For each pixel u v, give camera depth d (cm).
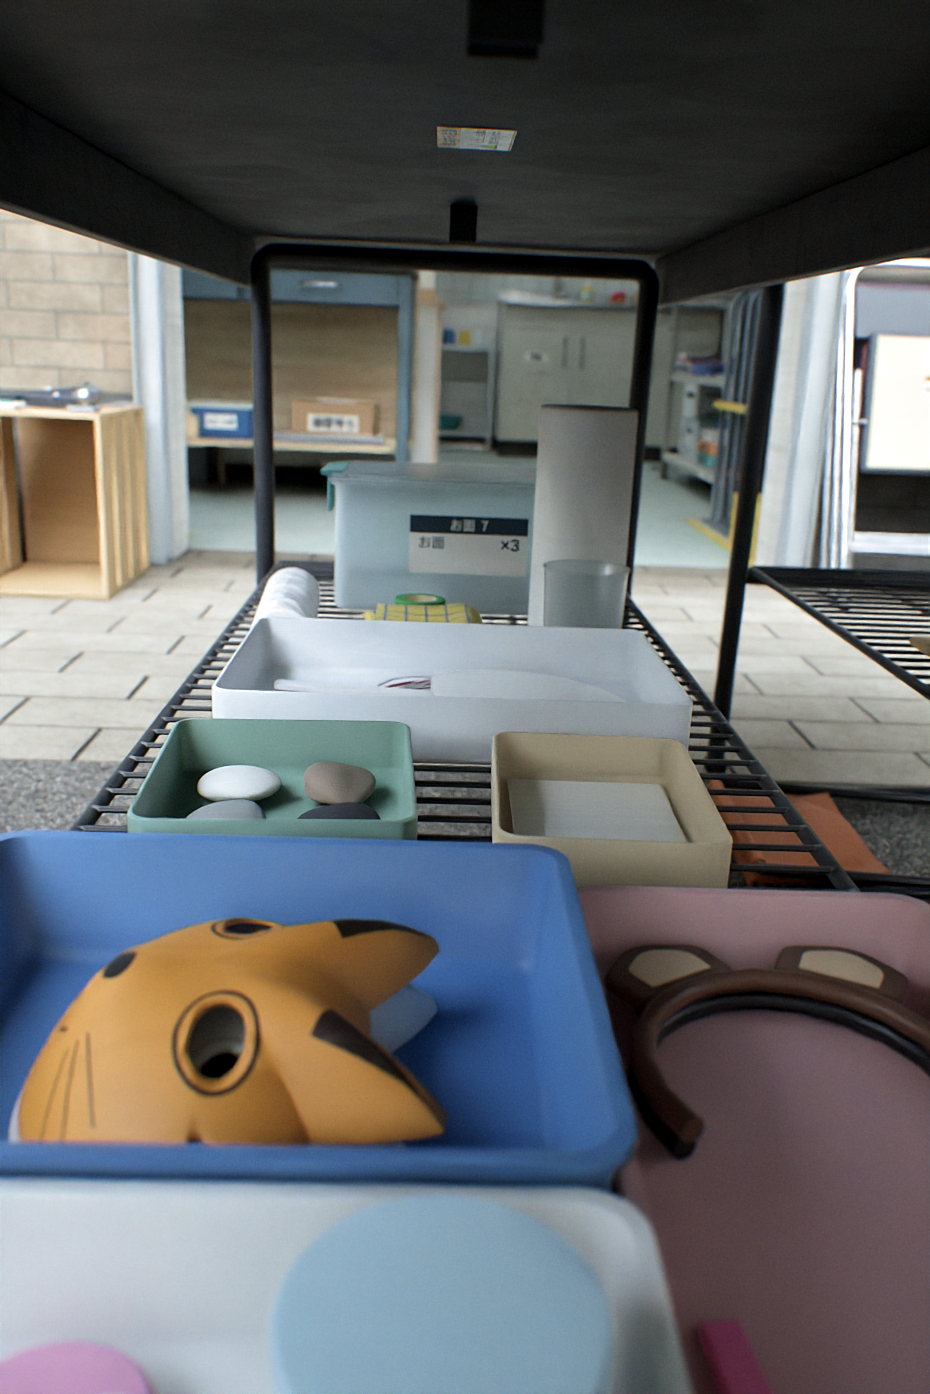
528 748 76.6
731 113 59.7
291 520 383.3
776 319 143.4
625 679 101.2
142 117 67.6
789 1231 37.8
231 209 112.3
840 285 282.0
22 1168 32.0
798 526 299.4
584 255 145.9
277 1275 32.0
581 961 42.7
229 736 75.2
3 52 53.4
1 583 261.9
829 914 53.5
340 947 44.6
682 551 354.7
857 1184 40.1
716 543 373.5
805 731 184.5
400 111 62.8
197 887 52.1
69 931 52.3
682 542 372.5
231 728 75.1
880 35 44.7
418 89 57.3
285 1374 24.2
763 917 53.4
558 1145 41.0
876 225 72.9
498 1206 29.2
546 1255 27.7
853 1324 34.2
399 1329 25.4
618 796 73.5
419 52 50.2
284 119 66.4
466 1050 46.8
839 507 284.6
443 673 96.9
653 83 54.0
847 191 78.4
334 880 52.2
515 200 96.9
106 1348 30.0
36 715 176.2
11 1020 47.6
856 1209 38.9
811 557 310.6
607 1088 35.4
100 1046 38.7
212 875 52.0
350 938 45.2
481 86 56.1
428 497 122.4
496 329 691.1
